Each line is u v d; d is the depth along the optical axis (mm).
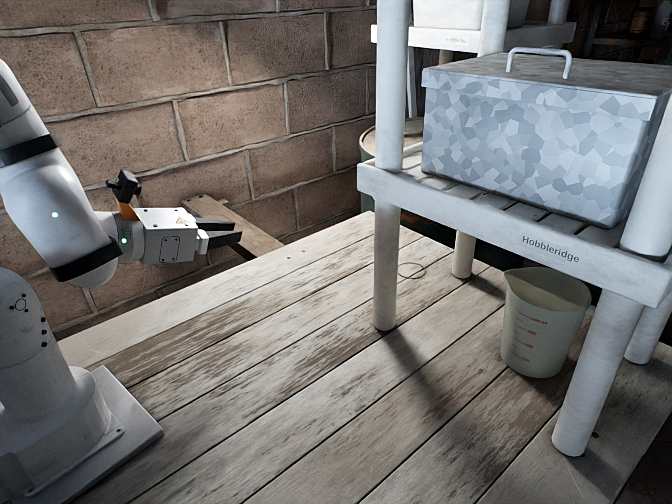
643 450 597
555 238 474
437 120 604
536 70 545
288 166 1702
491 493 553
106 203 1316
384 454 604
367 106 1850
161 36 1241
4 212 1151
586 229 493
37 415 553
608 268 443
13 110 469
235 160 1543
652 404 660
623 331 476
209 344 803
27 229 502
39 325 526
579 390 539
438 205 581
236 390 709
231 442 627
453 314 855
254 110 1518
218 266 1665
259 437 633
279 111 1584
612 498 543
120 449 608
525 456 594
